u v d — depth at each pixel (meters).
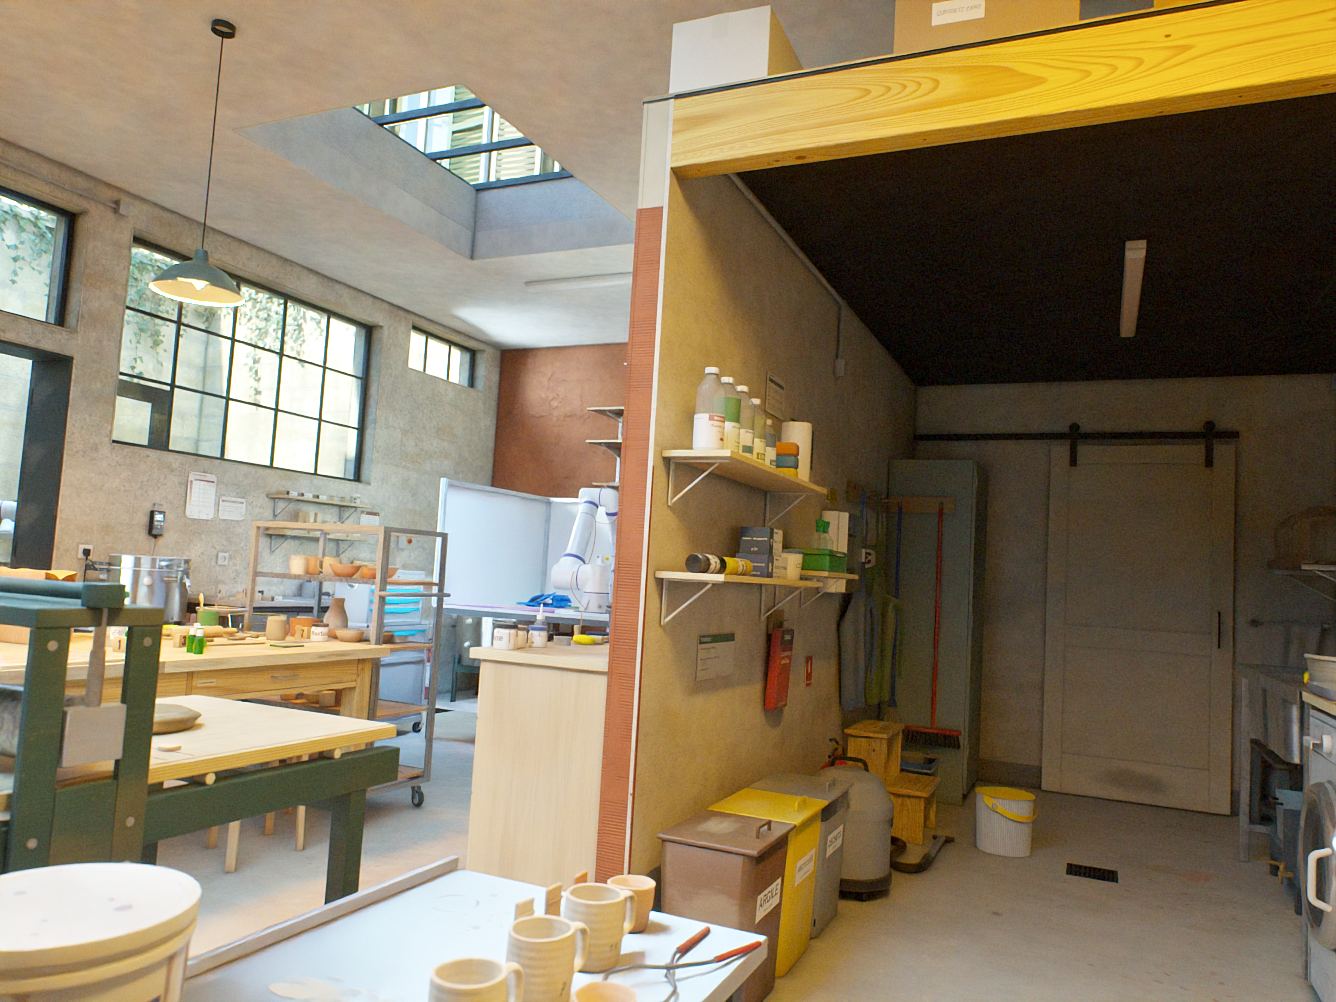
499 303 7.619
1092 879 3.941
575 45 3.825
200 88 4.363
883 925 3.257
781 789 3.197
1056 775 5.665
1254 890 3.919
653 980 1.235
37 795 1.115
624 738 2.585
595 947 1.241
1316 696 2.857
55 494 5.329
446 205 6.321
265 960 1.228
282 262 6.757
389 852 3.755
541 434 8.947
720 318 3.068
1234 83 2.113
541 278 6.904
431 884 1.556
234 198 5.688
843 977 2.801
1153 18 2.195
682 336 2.793
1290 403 5.395
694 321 2.873
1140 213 3.307
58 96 4.521
